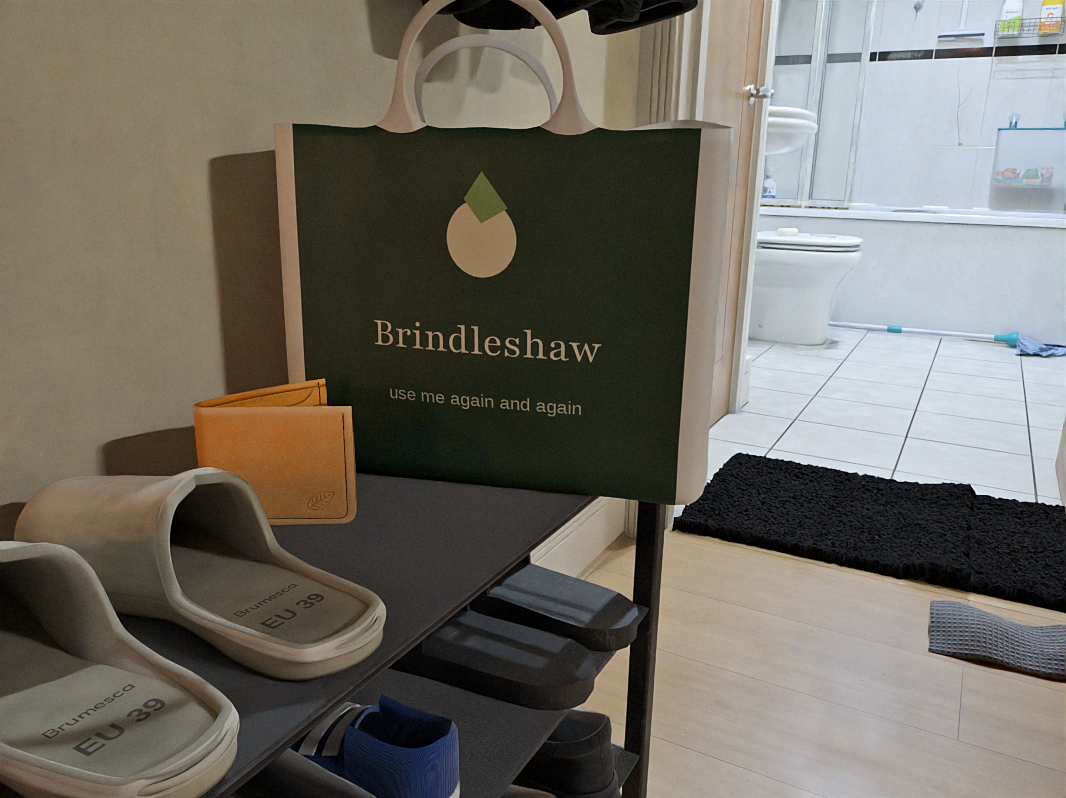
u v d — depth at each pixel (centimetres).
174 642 44.7
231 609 45.0
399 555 55.1
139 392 64.3
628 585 143.2
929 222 354.1
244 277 71.7
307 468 58.3
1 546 37.5
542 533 58.9
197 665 42.7
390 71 84.5
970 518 168.9
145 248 62.9
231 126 68.2
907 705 112.4
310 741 58.4
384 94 84.2
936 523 166.4
